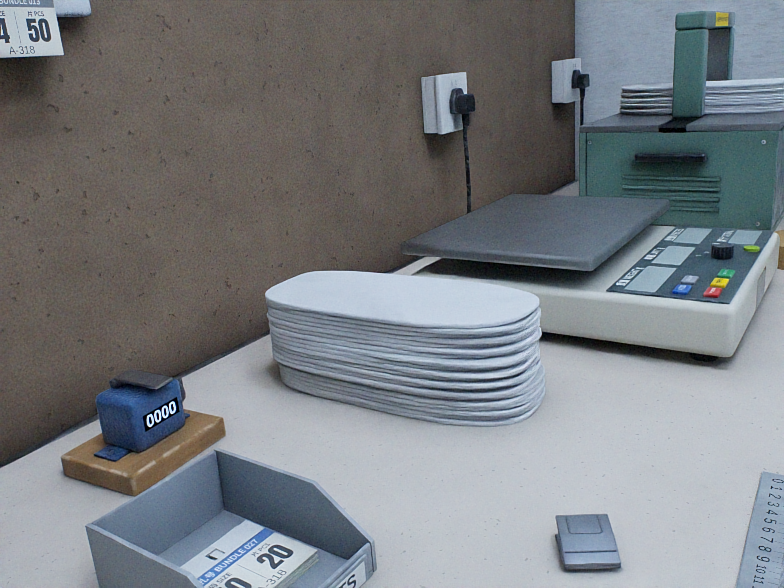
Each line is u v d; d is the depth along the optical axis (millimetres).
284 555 447
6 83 595
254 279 857
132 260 714
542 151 1533
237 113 808
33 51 579
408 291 677
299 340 671
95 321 687
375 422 628
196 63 754
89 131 661
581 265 716
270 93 848
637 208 905
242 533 471
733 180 1057
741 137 1035
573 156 1687
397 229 1101
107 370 703
